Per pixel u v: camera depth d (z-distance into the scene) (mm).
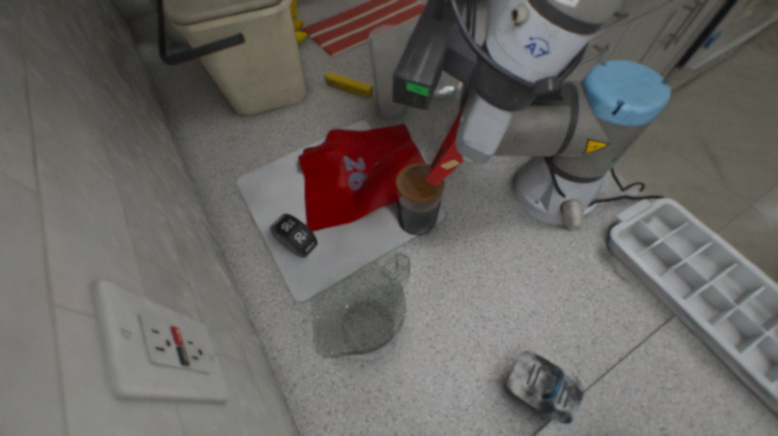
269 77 596
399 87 238
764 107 1863
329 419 391
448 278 472
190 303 295
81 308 169
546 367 352
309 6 848
